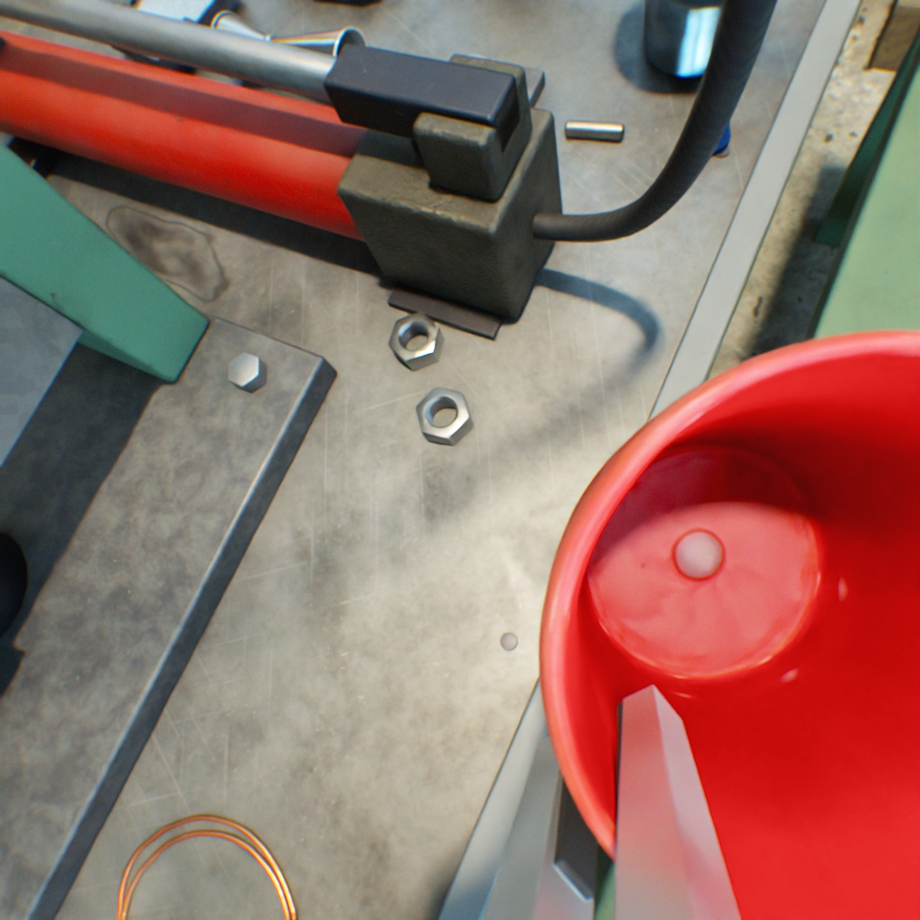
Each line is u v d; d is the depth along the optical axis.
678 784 0.100
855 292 0.488
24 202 0.292
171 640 0.367
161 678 0.369
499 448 0.385
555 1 0.473
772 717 0.167
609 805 0.104
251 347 0.412
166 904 0.351
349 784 0.349
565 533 0.101
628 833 0.094
